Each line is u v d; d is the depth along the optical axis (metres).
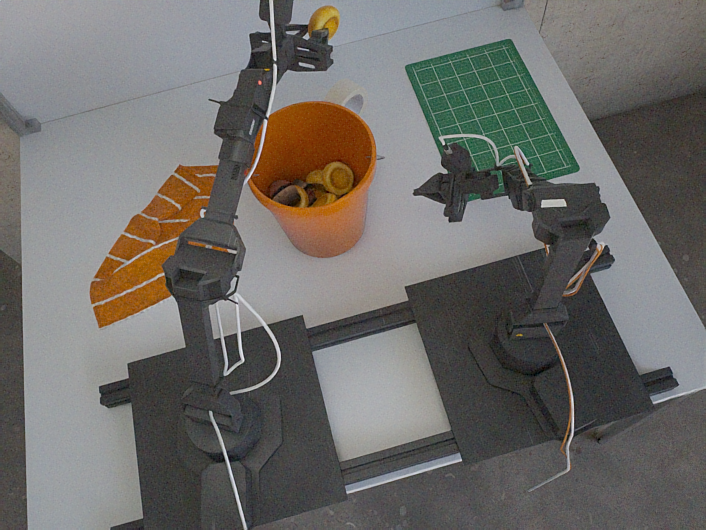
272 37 0.915
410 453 1.151
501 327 1.146
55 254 1.447
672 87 2.390
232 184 0.935
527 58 1.593
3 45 1.398
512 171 1.111
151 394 1.229
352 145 1.287
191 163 1.531
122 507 1.182
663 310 1.267
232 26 1.521
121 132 1.594
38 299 1.397
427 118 1.530
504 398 1.169
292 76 1.631
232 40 1.558
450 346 1.223
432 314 1.255
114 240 1.450
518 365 1.143
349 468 1.144
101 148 1.576
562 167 1.435
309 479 1.133
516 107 1.523
